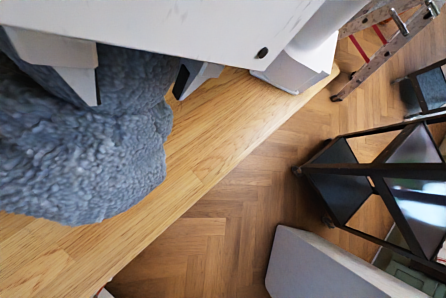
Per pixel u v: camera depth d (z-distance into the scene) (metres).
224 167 0.281
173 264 1.052
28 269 0.195
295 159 1.414
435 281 1.186
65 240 0.208
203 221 1.133
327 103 1.588
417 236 0.790
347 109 1.664
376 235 1.628
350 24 1.129
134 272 0.984
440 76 1.911
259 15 0.057
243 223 1.220
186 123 0.268
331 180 1.267
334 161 1.294
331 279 0.772
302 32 0.230
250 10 0.053
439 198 0.873
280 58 0.264
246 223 1.227
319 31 0.220
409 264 1.321
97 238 0.218
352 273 0.699
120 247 0.225
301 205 1.390
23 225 0.198
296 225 1.358
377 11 0.997
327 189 1.247
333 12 0.193
